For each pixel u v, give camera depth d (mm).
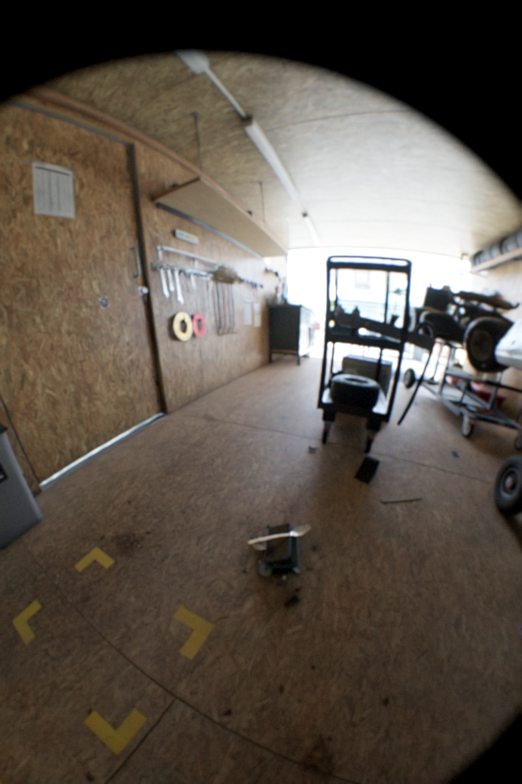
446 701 204
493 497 618
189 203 1028
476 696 176
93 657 416
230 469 1033
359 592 491
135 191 878
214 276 1695
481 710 148
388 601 447
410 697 246
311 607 488
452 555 488
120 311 1143
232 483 949
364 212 1437
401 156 547
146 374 1450
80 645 438
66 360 981
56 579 602
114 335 1165
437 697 220
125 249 1011
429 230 1325
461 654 266
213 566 632
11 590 554
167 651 435
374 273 640
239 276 1940
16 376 802
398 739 188
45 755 210
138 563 656
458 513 612
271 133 658
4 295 643
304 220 1817
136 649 439
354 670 336
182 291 1451
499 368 518
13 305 689
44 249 688
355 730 233
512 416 1205
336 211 1559
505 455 836
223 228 1462
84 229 783
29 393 874
